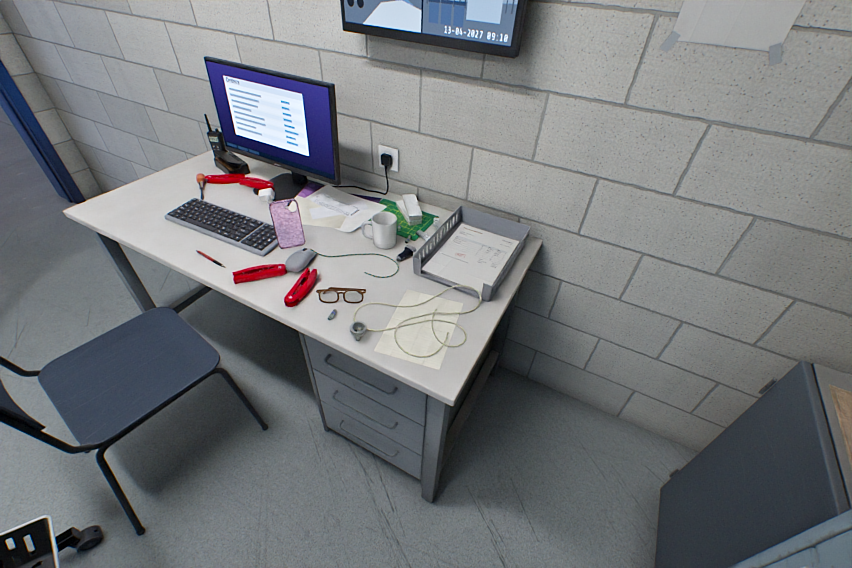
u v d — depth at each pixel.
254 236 1.256
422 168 1.418
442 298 1.107
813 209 0.951
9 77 2.227
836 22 0.766
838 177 0.896
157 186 1.504
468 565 1.258
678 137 0.997
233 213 1.345
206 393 1.677
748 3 0.805
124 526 1.298
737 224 1.046
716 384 1.357
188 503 1.357
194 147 2.001
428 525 1.338
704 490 1.121
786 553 0.496
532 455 1.536
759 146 0.931
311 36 1.324
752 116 0.906
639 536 1.341
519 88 1.108
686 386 1.421
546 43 1.015
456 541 1.307
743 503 0.929
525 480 1.464
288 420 1.601
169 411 1.608
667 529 1.250
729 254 1.098
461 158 1.321
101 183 2.770
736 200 1.016
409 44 1.183
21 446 1.477
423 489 1.337
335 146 1.259
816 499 0.726
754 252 1.066
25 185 2.886
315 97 1.192
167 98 1.877
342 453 1.510
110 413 1.114
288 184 1.535
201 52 1.602
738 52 0.855
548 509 1.392
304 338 1.189
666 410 1.529
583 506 1.405
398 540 1.302
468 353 0.966
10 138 3.470
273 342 1.898
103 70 1.990
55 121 2.481
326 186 1.536
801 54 0.813
